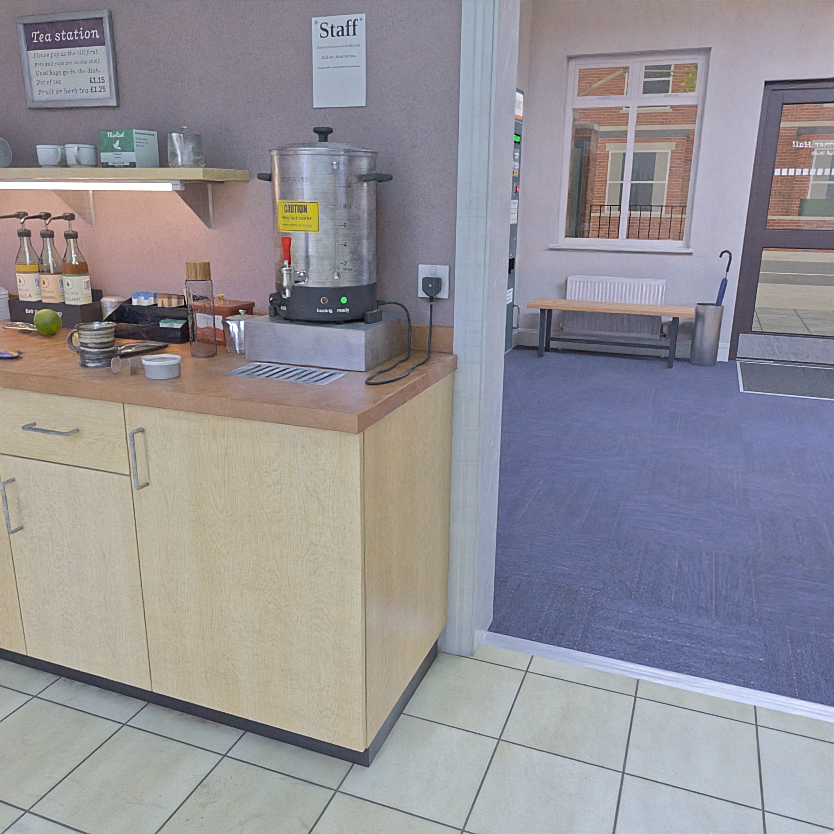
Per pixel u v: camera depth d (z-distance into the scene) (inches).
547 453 156.06
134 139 79.15
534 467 147.91
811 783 68.81
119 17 82.55
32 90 88.78
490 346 78.84
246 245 84.18
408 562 71.61
